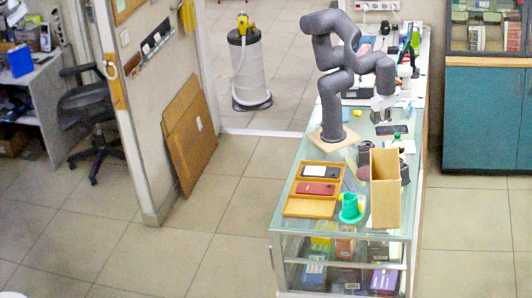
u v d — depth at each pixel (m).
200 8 4.330
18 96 4.518
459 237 3.613
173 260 3.470
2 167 4.290
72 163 4.294
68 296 3.128
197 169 4.208
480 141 4.000
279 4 7.235
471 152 4.044
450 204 3.901
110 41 3.203
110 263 3.415
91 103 3.842
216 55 6.039
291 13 6.964
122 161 4.411
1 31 4.410
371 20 4.125
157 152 3.750
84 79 4.636
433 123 4.392
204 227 3.752
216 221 3.806
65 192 4.043
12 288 3.124
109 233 3.668
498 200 3.908
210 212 3.887
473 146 4.023
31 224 3.695
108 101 4.223
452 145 4.039
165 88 3.869
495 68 3.770
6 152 4.388
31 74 4.076
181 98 4.084
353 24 2.514
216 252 3.544
